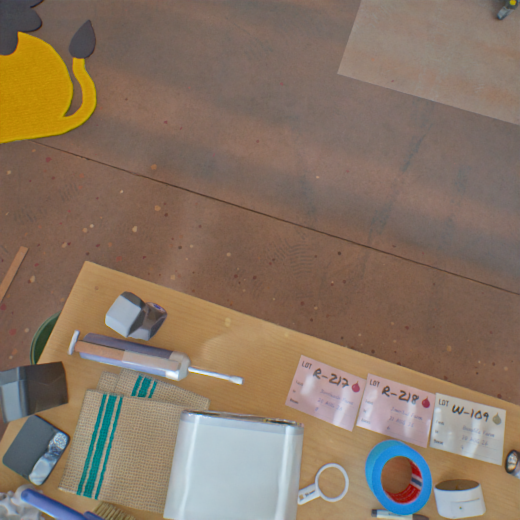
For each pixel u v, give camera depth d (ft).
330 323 6.411
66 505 3.147
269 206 6.946
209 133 7.322
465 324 6.434
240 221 6.864
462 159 7.243
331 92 7.595
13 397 2.799
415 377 3.444
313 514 3.152
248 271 6.627
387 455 3.055
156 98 7.510
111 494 3.132
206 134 7.316
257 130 7.352
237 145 7.262
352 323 6.416
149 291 3.617
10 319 6.364
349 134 7.353
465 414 3.361
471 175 7.158
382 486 2.997
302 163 7.180
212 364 3.452
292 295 6.527
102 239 6.745
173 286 6.542
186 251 6.707
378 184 7.087
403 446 3.074
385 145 7.301
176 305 3.586
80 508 3.143
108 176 7.062
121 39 7.867
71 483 3.156
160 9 8.080
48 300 6.454
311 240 6.787
